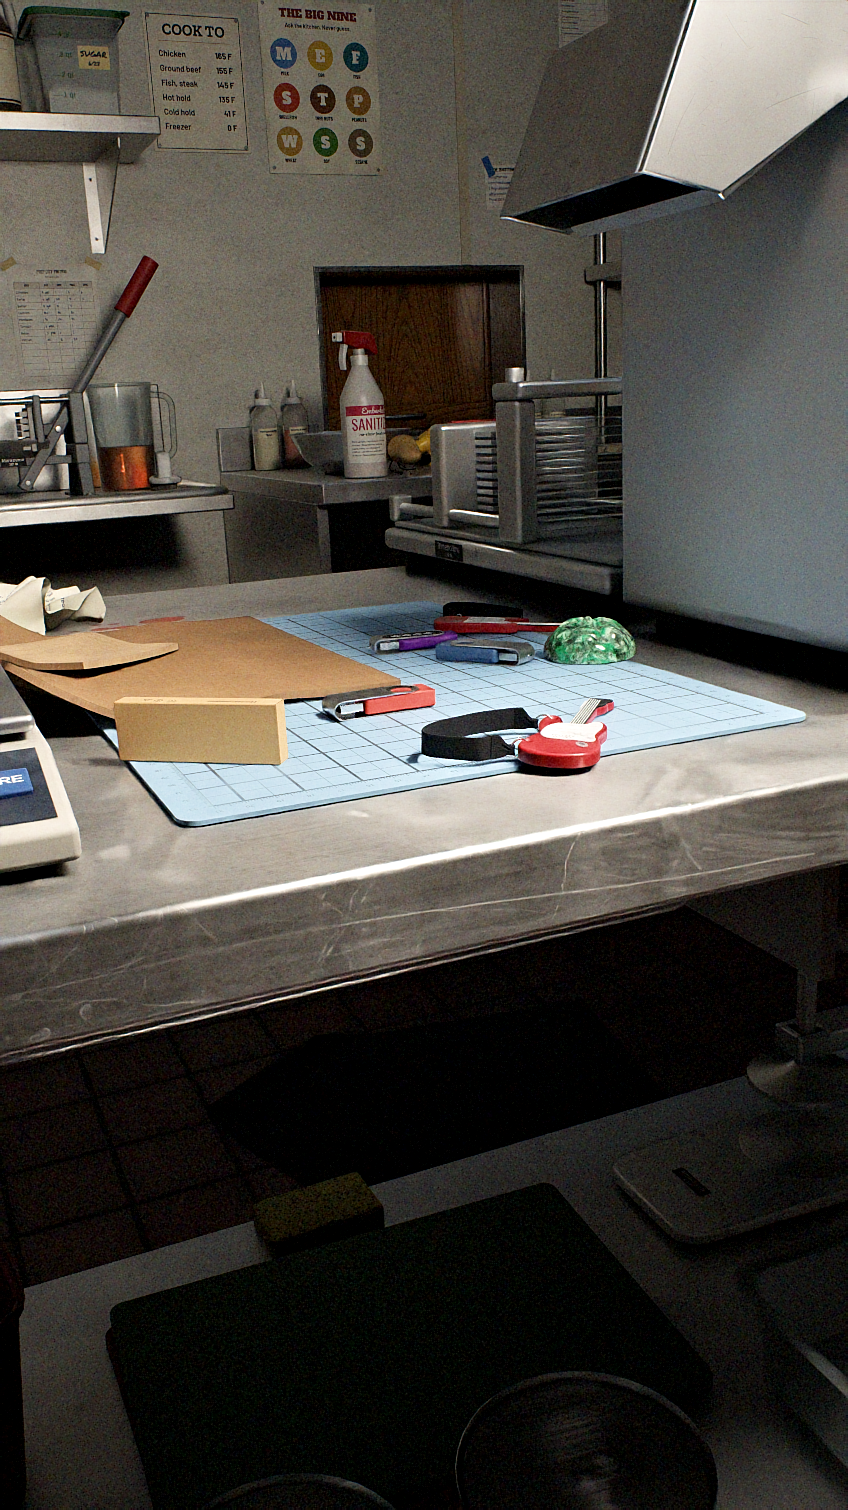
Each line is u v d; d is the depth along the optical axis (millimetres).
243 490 2835
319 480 2450
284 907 424
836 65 550
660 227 717
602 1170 1358
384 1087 2018
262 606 1020
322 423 3078
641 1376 1037
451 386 3381
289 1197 1289
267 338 2979
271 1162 1836
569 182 580
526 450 940
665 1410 810
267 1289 1162
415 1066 2077
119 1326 1125
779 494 658
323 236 2975
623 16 570
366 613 943
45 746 480
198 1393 1043
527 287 3205
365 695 632
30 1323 1172
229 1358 1080
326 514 2406
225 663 748
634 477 779
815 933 746
